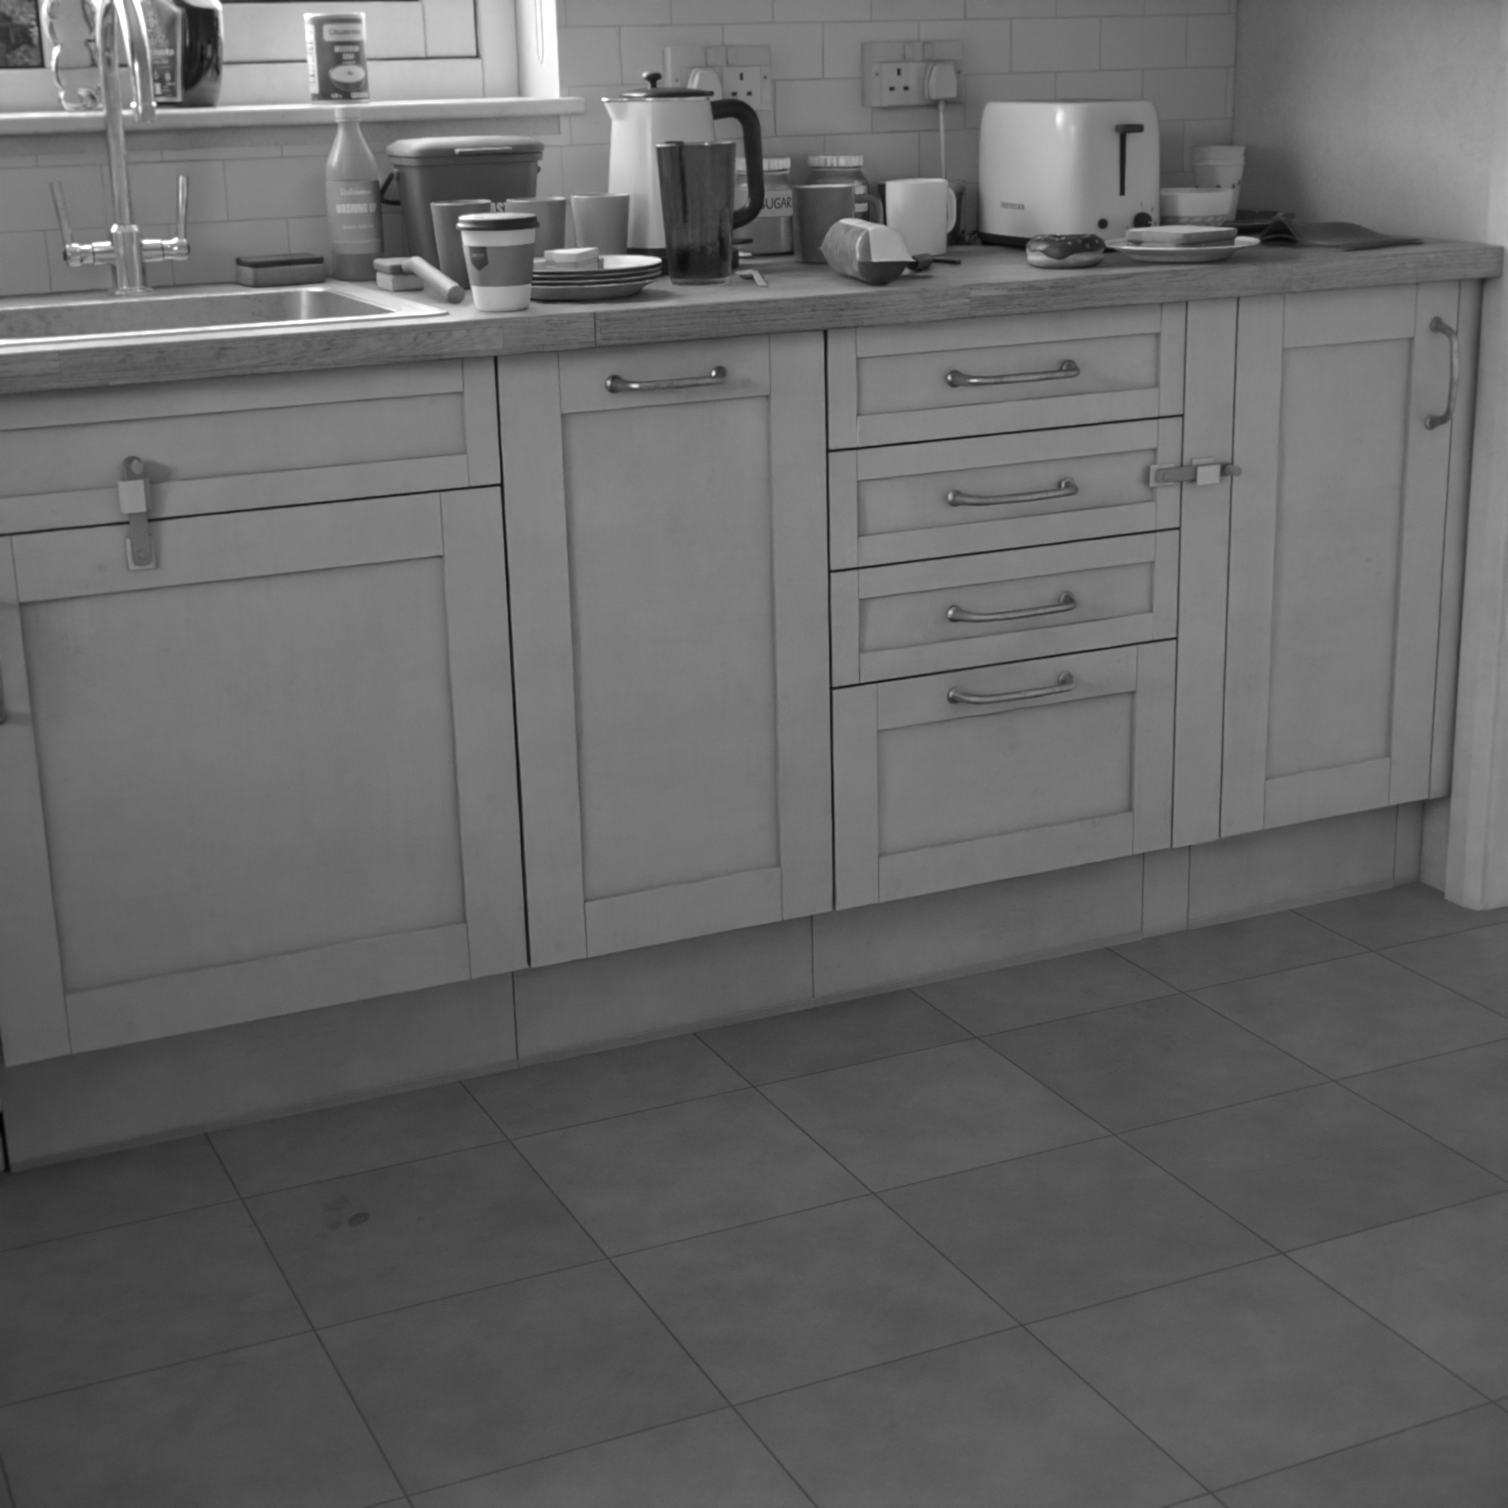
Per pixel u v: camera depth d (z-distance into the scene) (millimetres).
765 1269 2359
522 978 2816
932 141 3333
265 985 2610
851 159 3172
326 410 2485
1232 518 3010
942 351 2780
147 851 2522
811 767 2837
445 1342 2239
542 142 3093
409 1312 2295
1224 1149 2590
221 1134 2686
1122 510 2936
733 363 2661
